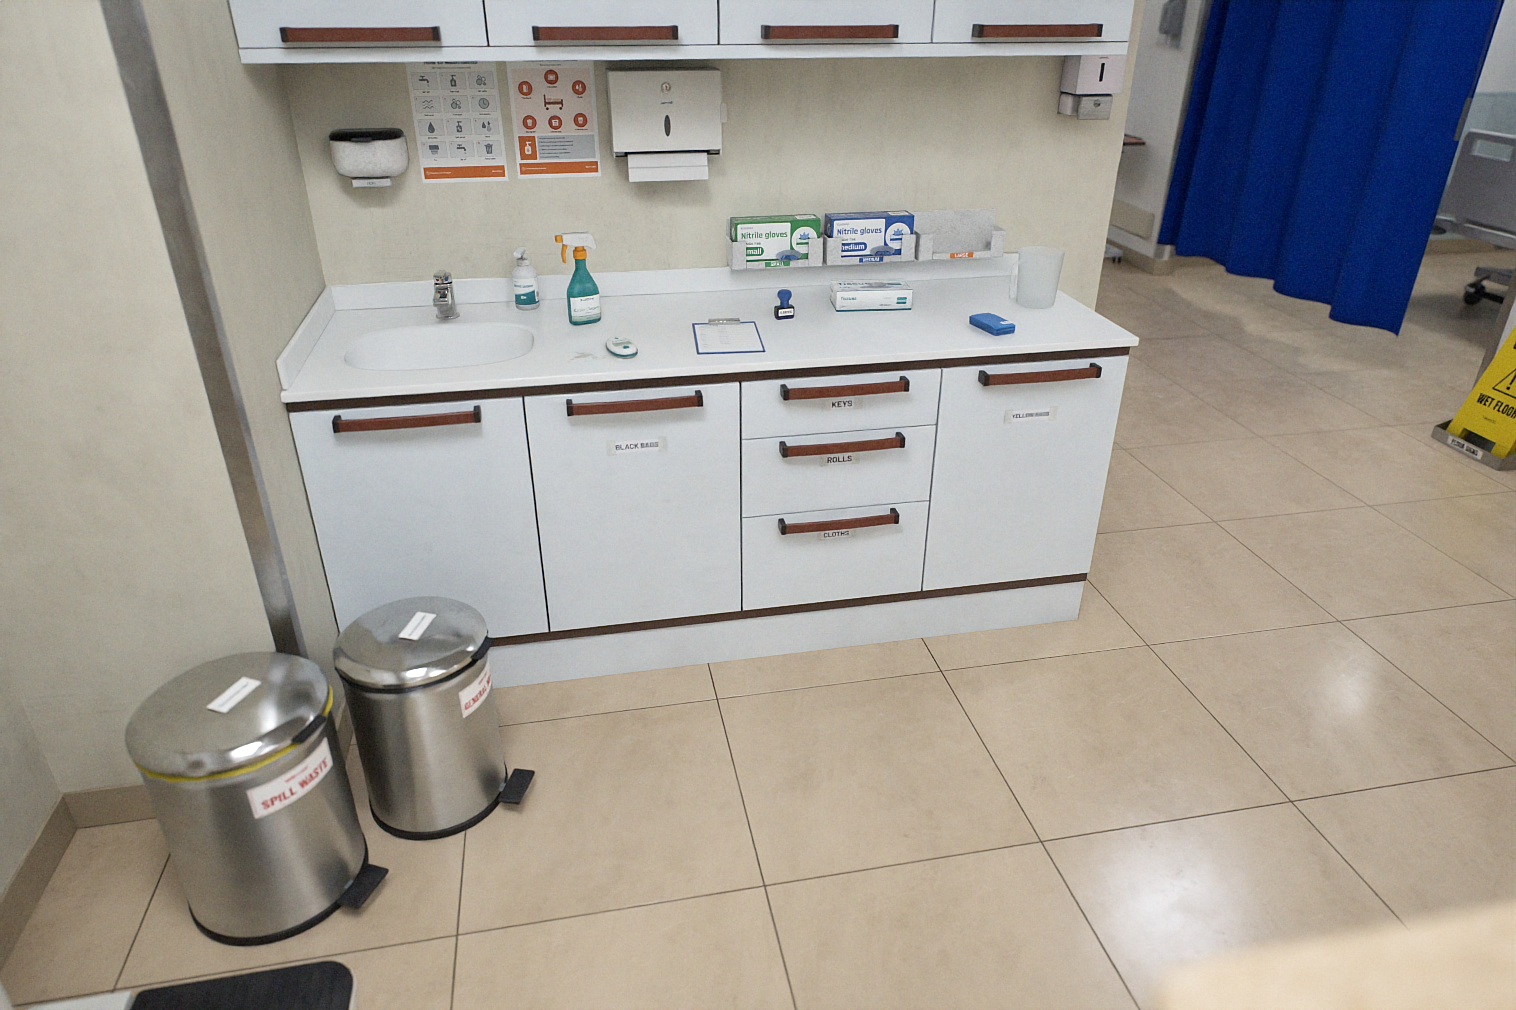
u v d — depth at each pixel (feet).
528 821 7.096
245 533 6.286
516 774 7.294
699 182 8.675
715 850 6.867
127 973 6.003
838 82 8.524
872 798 7.308
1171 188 19.352
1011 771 7.563
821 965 6.070
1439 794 7.367
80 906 6.433
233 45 6.507
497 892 6.544
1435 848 6.908
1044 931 6.293
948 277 9.489
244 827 5.766
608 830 7.024
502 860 6.782
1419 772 7.571
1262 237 17.348
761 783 7.440
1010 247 9.524
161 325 5.633
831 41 7.284
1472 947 1.691
